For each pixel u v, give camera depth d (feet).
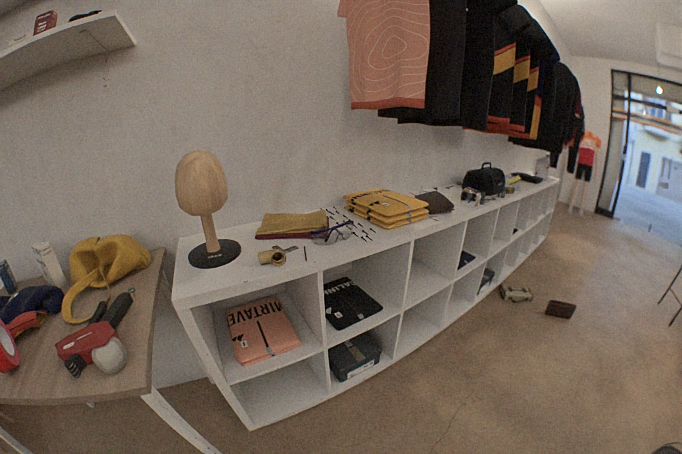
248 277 1.892
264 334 2.561
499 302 5.087
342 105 3.193
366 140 3.589
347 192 3.702
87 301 1.363
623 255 6.250
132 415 2.151
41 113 1.134
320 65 2.829
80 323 1.119
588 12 4.833
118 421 1.935
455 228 3.617
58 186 1.511
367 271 3.786
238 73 2.353
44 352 0.719
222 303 3.092
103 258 1.626
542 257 6.872
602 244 7.344
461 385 3.221
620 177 9.405
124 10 1.318
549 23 6.739
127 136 1.898
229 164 2.662
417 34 1.646
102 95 1.573
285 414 2.685
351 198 3.265
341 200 3.689
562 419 2.077
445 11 1.744
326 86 2.977
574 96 3.938
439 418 2.725
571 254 6.864
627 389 1.879
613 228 8.930
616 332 3.214
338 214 3.297
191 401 2.766
